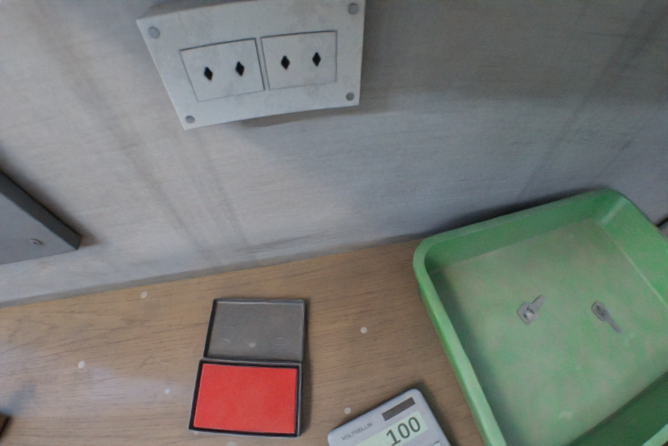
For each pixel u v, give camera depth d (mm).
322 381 270
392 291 327
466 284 328
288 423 235
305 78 160
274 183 277
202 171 243
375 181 306
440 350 287
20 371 253
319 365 279
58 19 120
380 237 409
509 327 297
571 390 253
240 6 120
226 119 172
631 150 348
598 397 246
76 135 180
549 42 193
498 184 356
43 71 138
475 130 267
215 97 157
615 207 357
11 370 253
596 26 183
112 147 197
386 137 257
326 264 346
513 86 227
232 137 222
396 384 268
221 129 213
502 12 169
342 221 356
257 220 319
